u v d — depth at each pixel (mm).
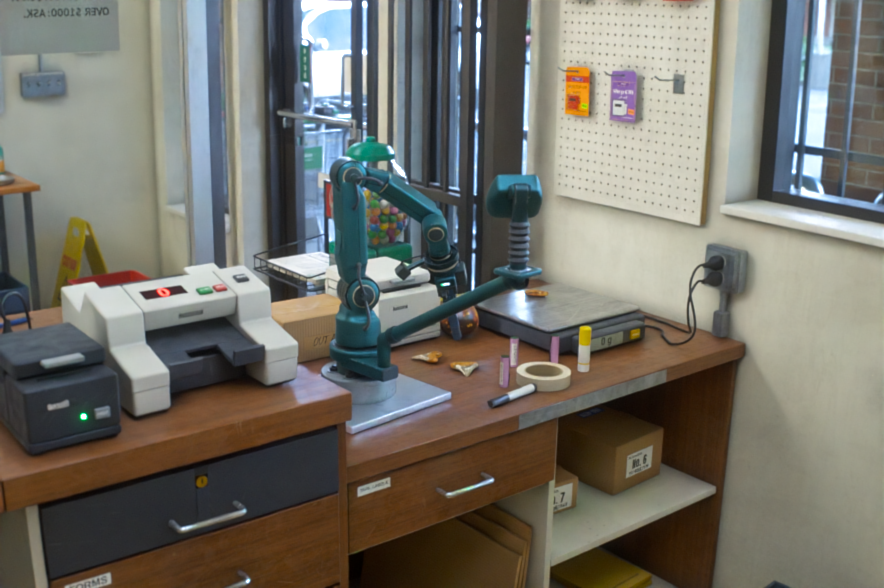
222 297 1715
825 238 2259
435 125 3476
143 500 1522
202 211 1992
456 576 2395
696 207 2494
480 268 3039
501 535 2291
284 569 1717
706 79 2406
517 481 2086
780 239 2352
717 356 2406
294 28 4171
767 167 2497
